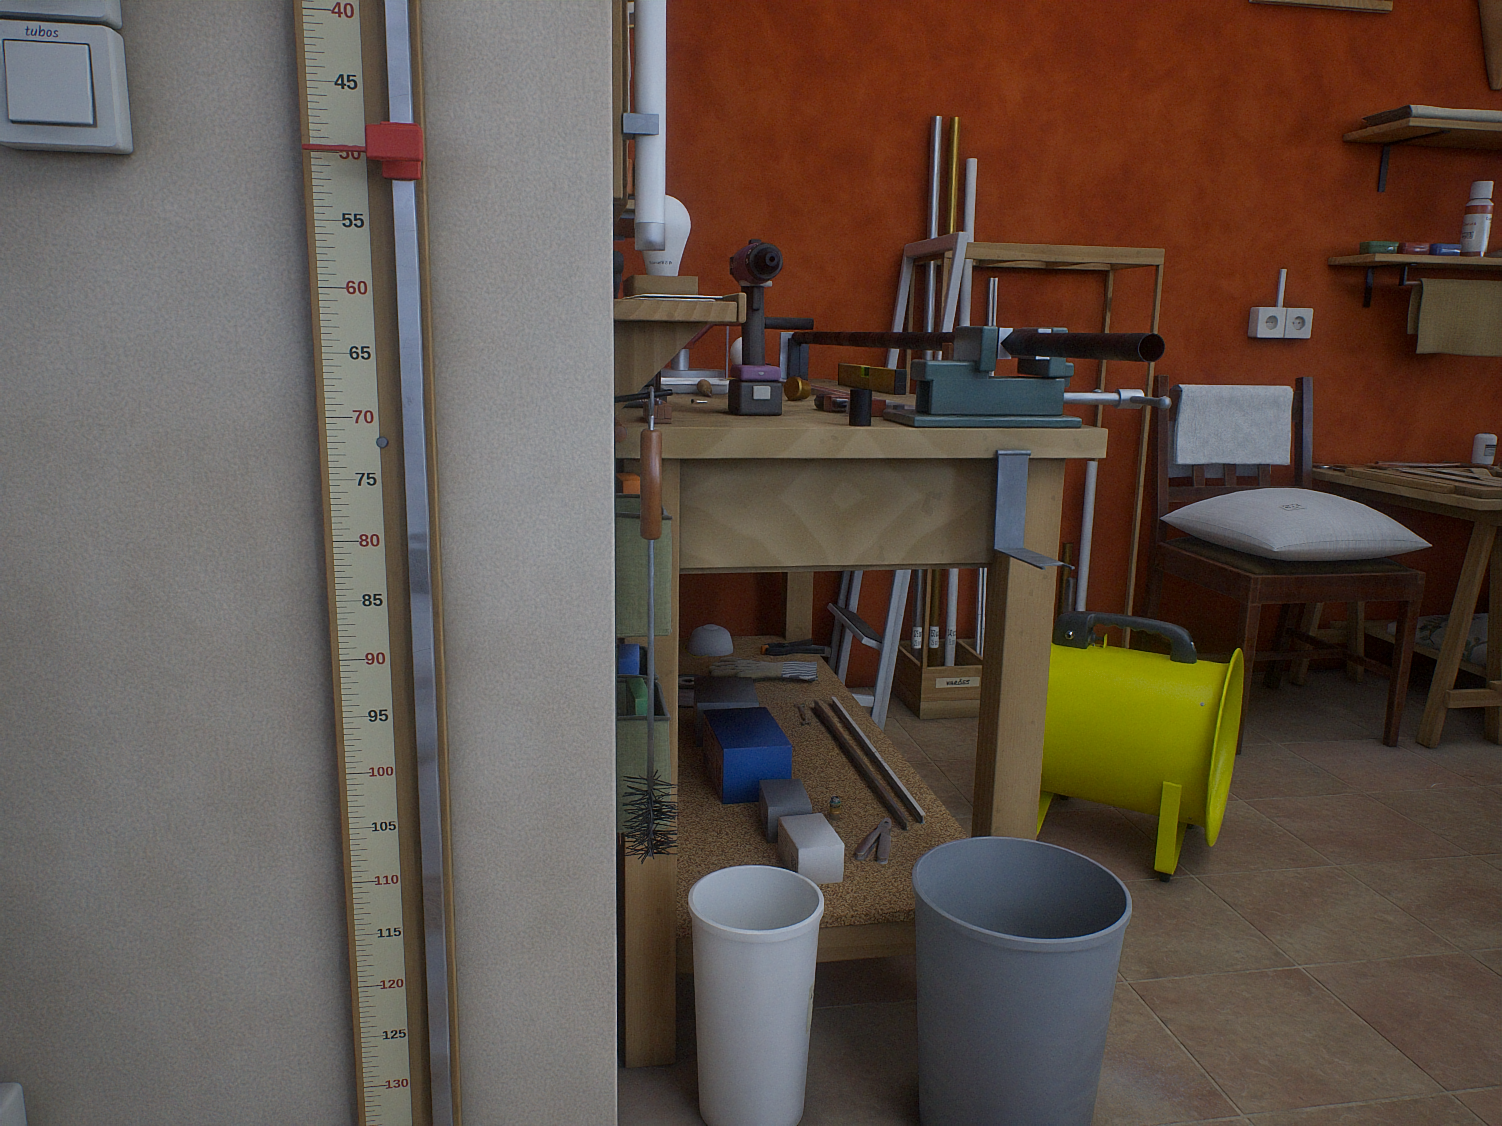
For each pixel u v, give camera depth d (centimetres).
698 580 300.0
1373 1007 167.0
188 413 86.6
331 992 98.2
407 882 95.3
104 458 86.2
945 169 289.3
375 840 94.0
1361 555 263.1
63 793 90.8
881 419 148.6
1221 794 219.3
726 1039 133.4
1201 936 186.1
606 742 98.0
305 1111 100.1
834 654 307.1
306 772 93.9
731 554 143.0
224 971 96.1
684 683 236.1
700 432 131.1
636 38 90.5
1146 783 202.5
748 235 283.9
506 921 99.7
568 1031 103.0
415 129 78.2
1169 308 307.8
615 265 177.4
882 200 288.1
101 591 88.1
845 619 284.0
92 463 86.1
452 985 97.9
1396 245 299.7
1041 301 301.0
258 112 83.2
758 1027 132.0
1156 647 328.4
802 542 144.4
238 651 90.9
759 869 144.6
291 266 85.8
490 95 85.8
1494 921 192.8
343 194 83.5
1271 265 310.4
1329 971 176.4
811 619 286.7
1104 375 305.2
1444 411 329.3
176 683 90.6
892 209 289.0
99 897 93.0
